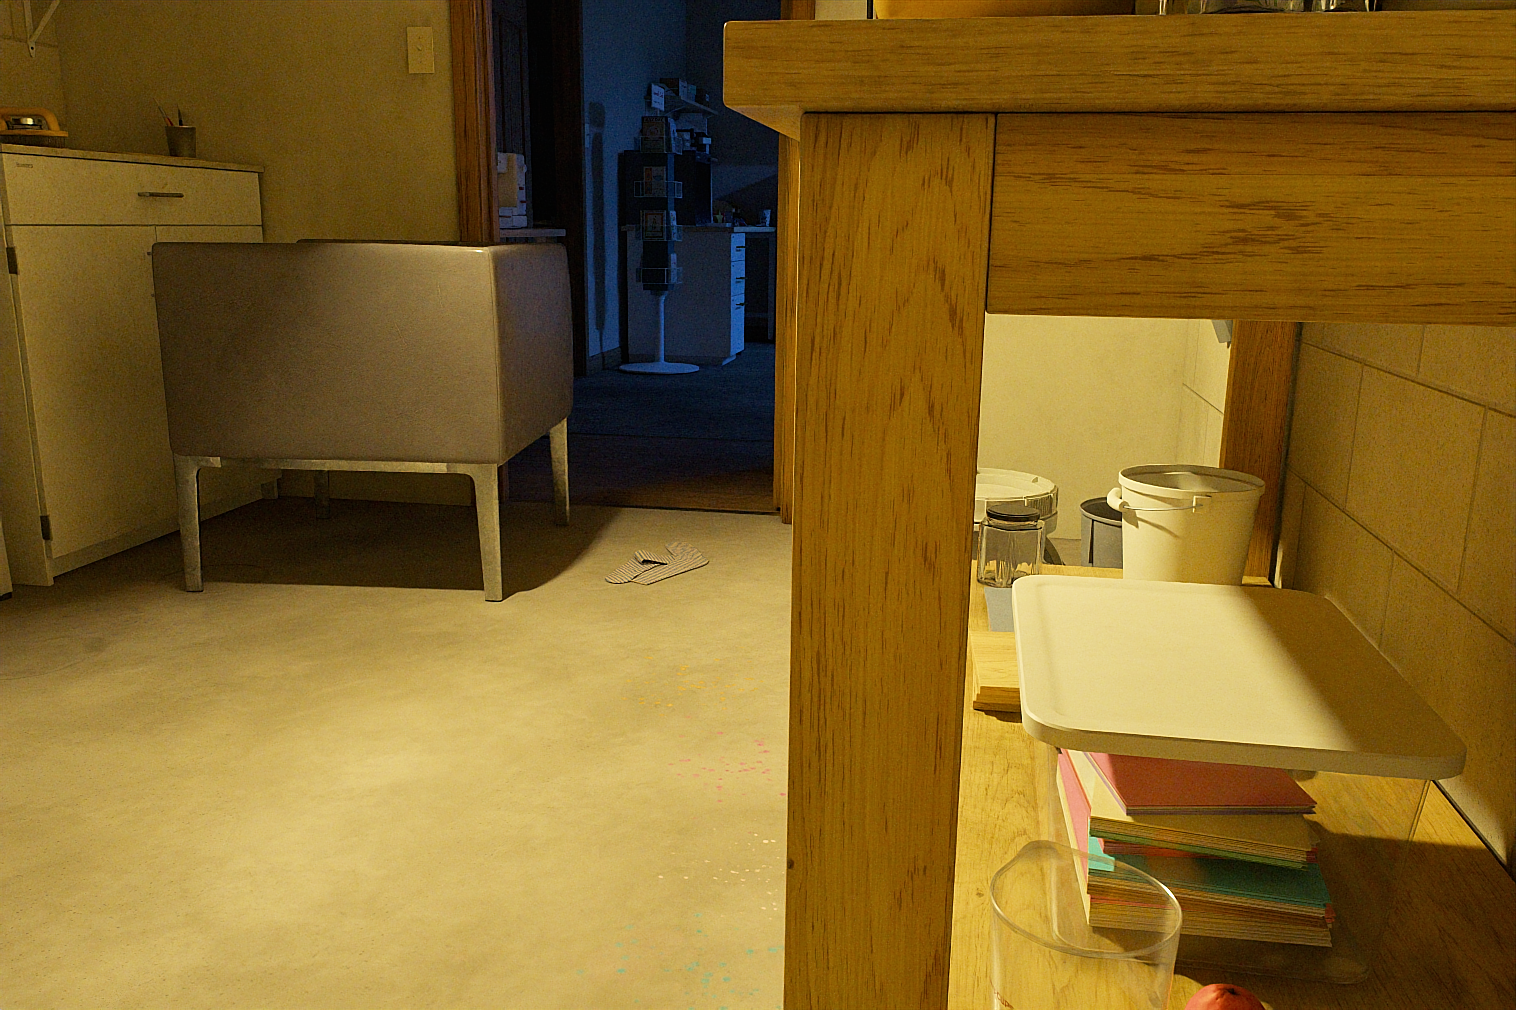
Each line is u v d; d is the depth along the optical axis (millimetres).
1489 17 472
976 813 1174
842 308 563
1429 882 1060
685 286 6710
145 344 2816
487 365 2383
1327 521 1717
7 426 2511
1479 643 1196
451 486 3358
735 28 522
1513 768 1109
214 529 3070
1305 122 515
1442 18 475
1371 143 512
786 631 2357
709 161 6841
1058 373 3005
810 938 640
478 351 2378
